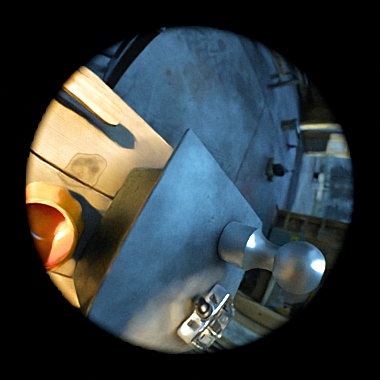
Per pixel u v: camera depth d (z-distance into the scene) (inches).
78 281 6.86
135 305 4.56
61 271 7.96
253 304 48.36
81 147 8.19
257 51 90.90
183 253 5.83
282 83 95.89
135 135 10.42
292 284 4.85
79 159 8.22
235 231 7.23
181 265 5.85
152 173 7.46
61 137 7.35
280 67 91.72
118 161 9.87
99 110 6.40
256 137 99.44
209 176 6.30
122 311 4.23
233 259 6.87
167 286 5.47
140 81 41.07
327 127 178.66
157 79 44.67
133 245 4.29
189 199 5.65
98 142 8.82
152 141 11.41
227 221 7.86
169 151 12.63
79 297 6.04
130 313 4.44
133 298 4.48
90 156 8.62
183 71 50.98
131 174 9.33
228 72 69.47
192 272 6.41
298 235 128.14
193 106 56.83
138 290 4.58
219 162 73.40
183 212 5.53
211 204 6.67
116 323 4.09
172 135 52.07
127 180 9.23
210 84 61.68
